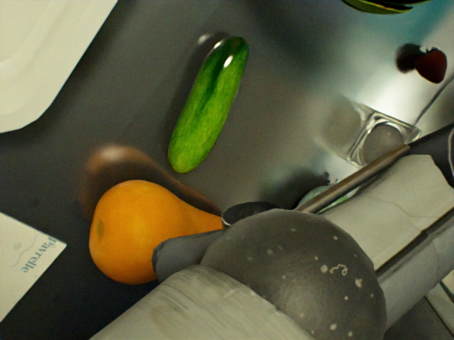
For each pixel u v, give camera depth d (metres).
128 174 0.314
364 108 0.371
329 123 0.364
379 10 0.222
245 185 0.356
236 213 0.099
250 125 0.336
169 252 0.088
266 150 0.350
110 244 0.266
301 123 0.353
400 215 0.055
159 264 0.089
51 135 0.283
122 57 0.281
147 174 0.319
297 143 0.359
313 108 0.352
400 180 0.059
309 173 0.376
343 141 0.377
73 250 0.321
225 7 0.294
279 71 0.328
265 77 0.325
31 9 0.250
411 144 0.069
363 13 0.336
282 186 0.371
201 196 0.344
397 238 0.052
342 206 0.057
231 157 0.341
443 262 0.054
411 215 0.056
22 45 0.256
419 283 0.051
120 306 0.355
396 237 0.052
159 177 0.324
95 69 0.278
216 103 0.285
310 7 0.317
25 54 0.257
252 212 0.098
